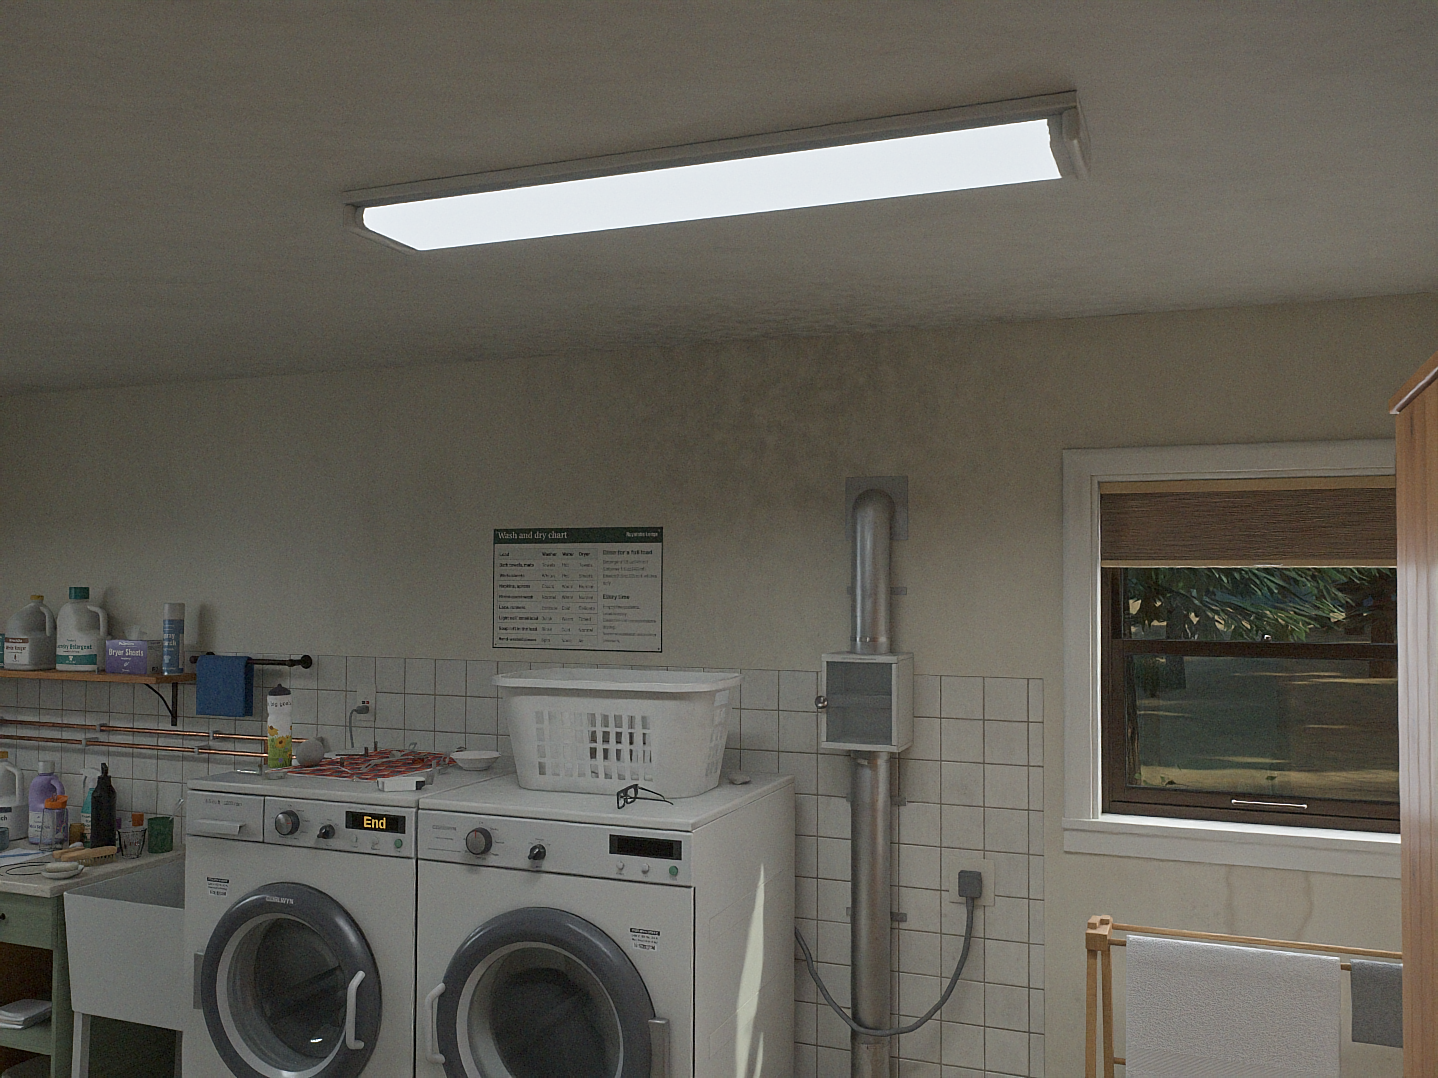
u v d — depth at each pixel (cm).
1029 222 229.3
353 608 391.8
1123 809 313.2
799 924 334.2
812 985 332.4
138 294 290.7
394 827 287.6
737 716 342.6
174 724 417.2
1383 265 259.1
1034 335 315.7
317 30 150.5
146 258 258.0
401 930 286.7
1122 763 314.4
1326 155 192.8
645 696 285.5
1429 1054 154.2
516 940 270.6
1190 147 189.5
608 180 194.8
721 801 283.9
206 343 350.7
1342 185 207.2
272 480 405.3
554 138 186.9
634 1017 259.1
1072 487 309.6
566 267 263.8
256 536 407.1
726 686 293.7
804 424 337.9
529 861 274.2
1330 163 196.4
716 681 289.7
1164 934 275.2
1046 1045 309.4
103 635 418.8
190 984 309.4
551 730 324.1
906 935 323.4
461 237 218.4
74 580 436.7
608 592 358.3
